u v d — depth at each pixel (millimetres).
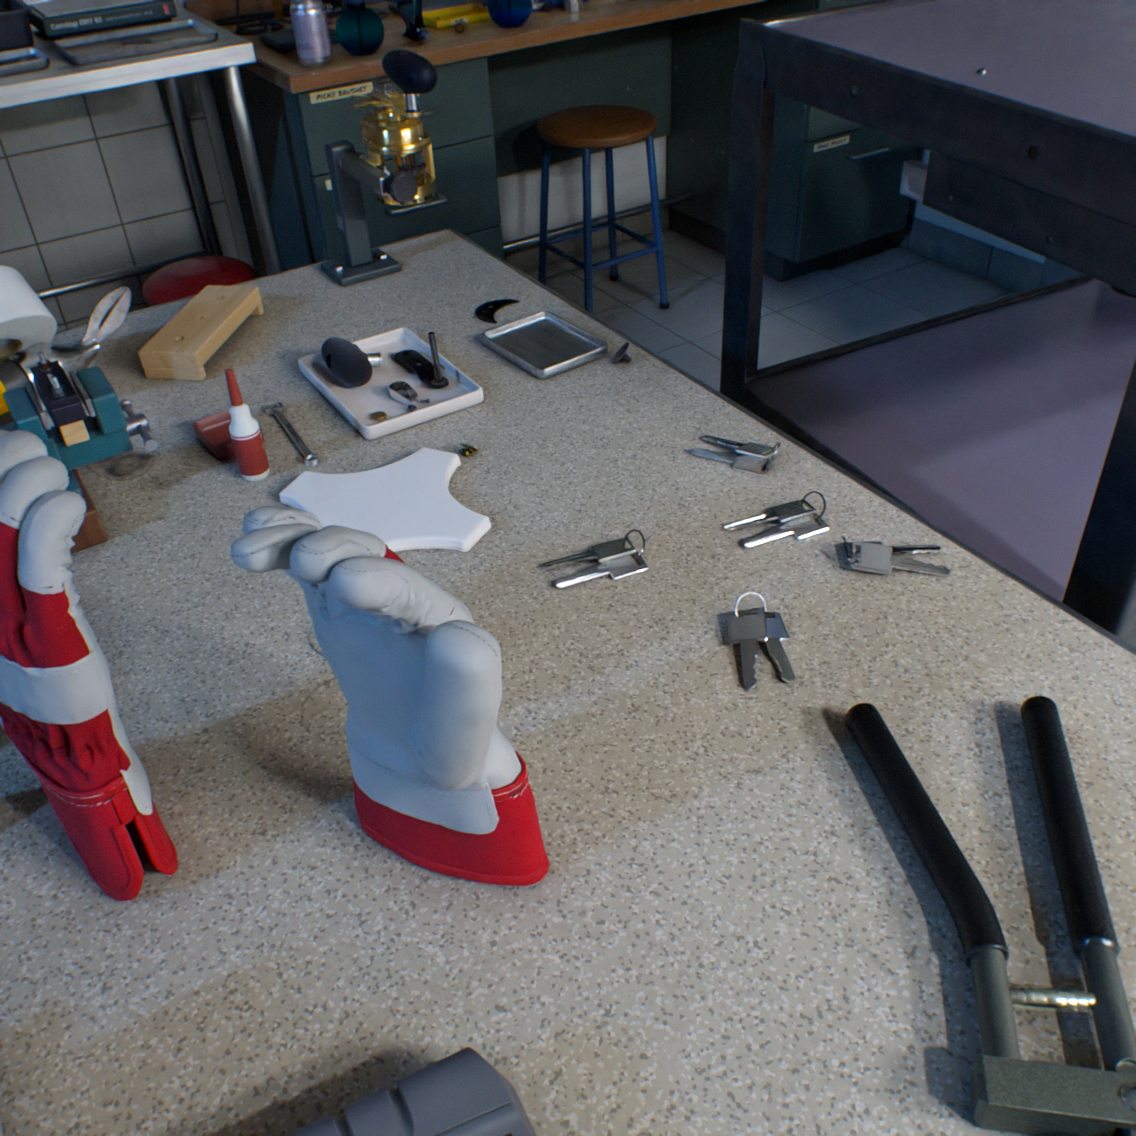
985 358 1298
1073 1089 459
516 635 745
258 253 2763
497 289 1211
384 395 1022
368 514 853
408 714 519
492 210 2440
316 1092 499
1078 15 1013
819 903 565
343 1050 515
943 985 525
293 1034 522
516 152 3063
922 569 772
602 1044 510
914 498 1078
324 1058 512
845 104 944
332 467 931
